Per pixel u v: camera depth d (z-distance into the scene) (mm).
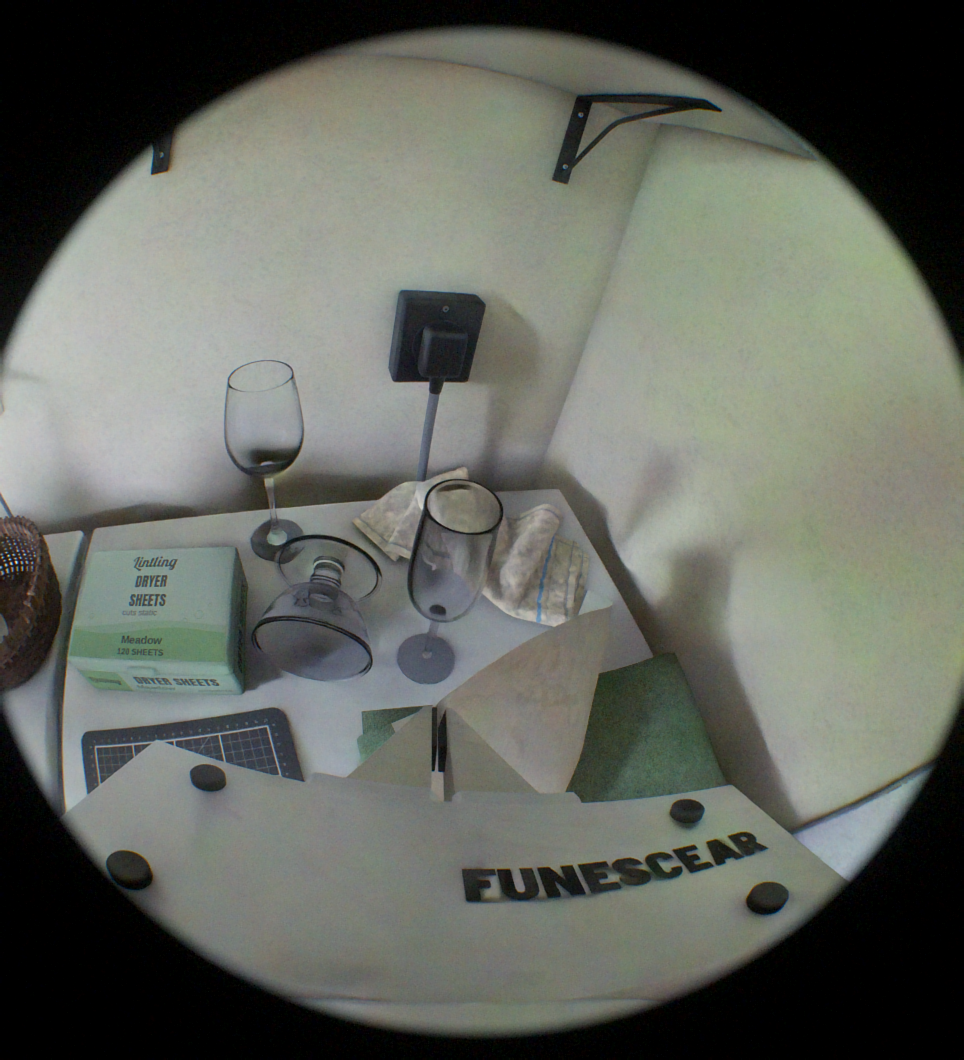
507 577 519
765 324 358
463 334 511
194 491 622
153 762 52
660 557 561
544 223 488
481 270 521
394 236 453
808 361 321
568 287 572
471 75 303
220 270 405
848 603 308
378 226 437
